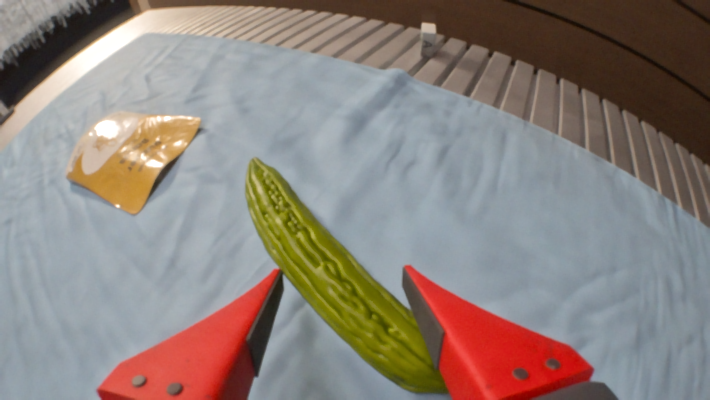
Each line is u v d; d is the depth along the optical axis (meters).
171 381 0.056
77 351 0.131
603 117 0.270
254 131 0.247
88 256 0.176
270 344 0.145
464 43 0.347
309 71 0.303
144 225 0.192
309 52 0.333
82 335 0.138
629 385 0.109
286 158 0.225
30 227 0.194
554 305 0.148
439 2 0.412
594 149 0.226
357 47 0.337
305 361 0.140
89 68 0.444
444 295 0.110
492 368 0.064
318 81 0.289
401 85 0.275
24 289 0.153
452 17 0.422
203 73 0.326
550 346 0.068
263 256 0.176
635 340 0.125
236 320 0.090
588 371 0.056
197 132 0.252
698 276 0.139
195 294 0.160
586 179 0.204
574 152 0.222
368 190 0.203
